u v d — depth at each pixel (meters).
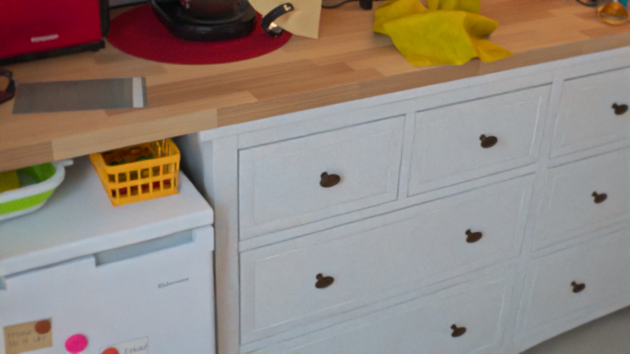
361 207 1.689
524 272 2.051
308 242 1.664
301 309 1.741
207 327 1.526
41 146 1.297
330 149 1.584
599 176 2.020
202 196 1.599
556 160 1.915
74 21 1.543
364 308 1.832
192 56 1.596
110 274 1.374
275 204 1.581
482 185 1.833
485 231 1.908
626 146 2.027
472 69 1.652
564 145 1.905
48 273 1.317
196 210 1.408
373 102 1.576
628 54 1.870
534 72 1.744
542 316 2.176
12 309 1.315
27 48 1.520
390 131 1.637
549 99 1.813
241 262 1.606
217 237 1.551
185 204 1.423
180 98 1.443
